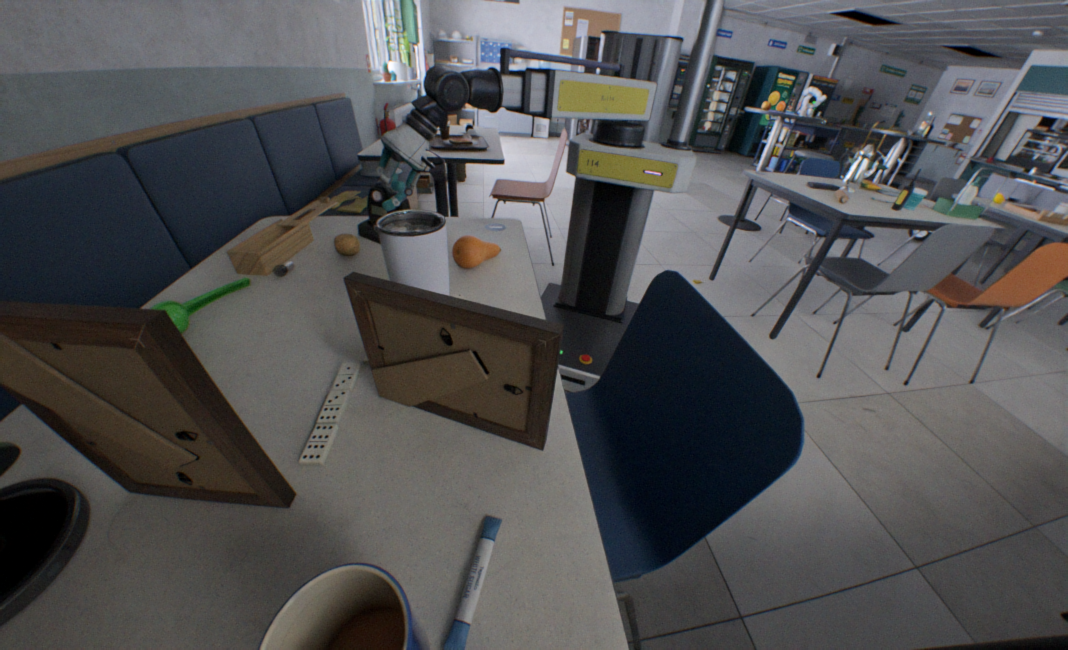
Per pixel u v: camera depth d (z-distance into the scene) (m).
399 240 0.401
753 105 7.185
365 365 0.456
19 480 0.283
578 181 1.177
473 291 0.628
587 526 0.312
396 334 0.343
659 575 0.896
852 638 0.783
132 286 0.788
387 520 0.302
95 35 0.711
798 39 6.830
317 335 0.497
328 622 0.210
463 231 0.853
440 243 0.432
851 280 1.510
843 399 1.490
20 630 0.202
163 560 0.253
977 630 0.786
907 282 1.371
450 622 0.246
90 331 0.172
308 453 0.338
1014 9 3.539
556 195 3.719
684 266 2.498
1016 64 5.823
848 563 0.931
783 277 2.492
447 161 1.563
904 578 0.897
